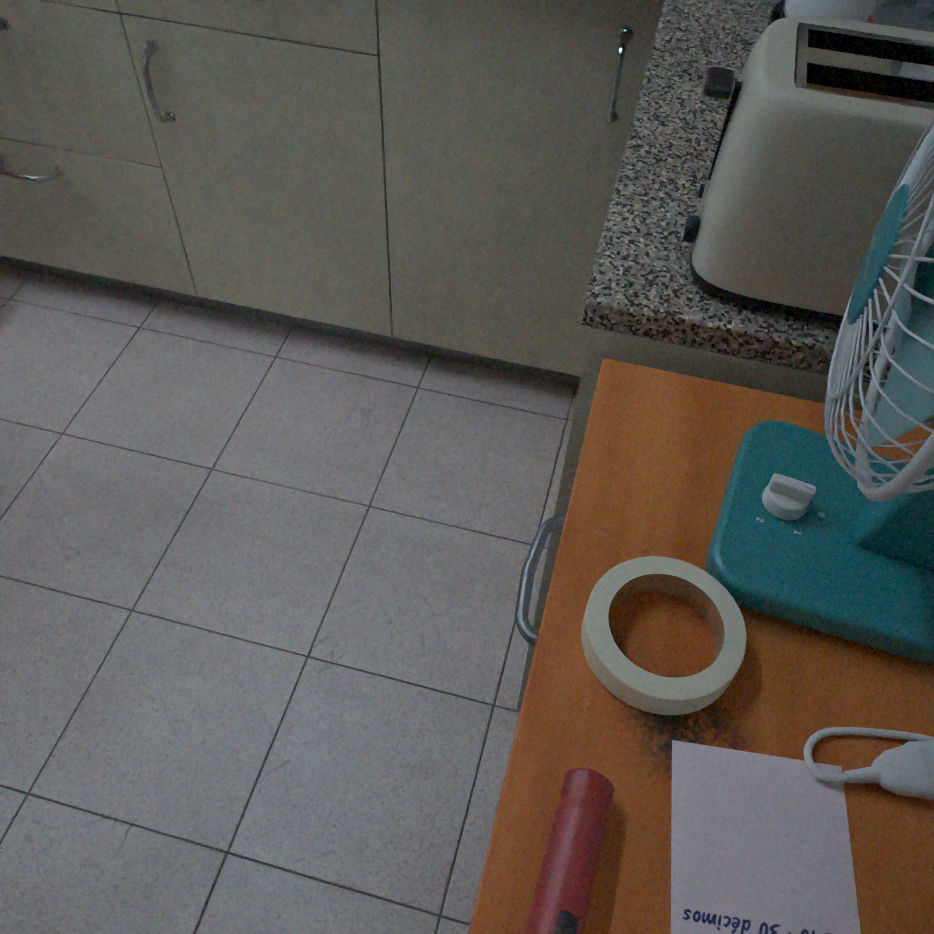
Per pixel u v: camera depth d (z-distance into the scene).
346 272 1.758
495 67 1.353
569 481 0.957
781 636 0.598
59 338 1.972
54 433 1.802
